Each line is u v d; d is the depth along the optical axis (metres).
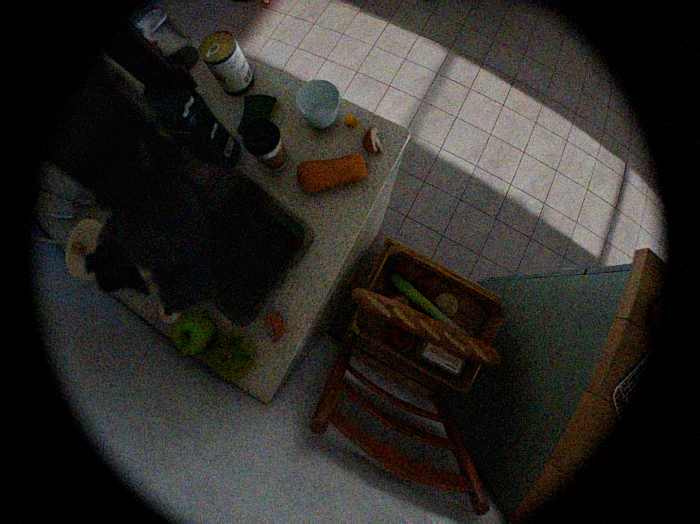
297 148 0.568
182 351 0.463
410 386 0.881
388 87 1.503
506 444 0.615
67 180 0.478
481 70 1.487
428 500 0.461
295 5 1.617
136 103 0.176
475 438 0.744
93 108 0.147
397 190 1.427
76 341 0.361
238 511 0.270
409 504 0.427
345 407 0.689
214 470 0.309
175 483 0.259
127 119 0.168
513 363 0.766
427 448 0.685
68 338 0.353
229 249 0.333
